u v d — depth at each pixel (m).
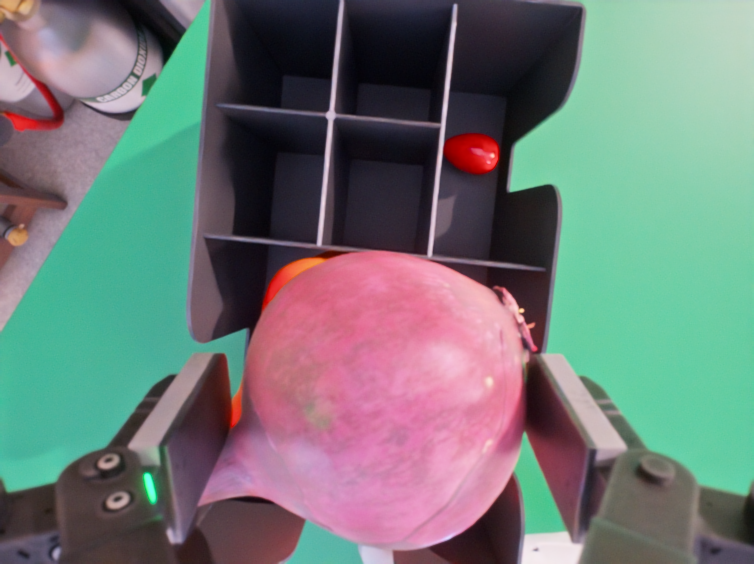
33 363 0.319
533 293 0.223
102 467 0.081
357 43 0.251
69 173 1.230
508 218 0.273
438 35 0.234
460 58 0.256
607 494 0.079
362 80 0.300
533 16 0.209
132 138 0.310
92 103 0.681
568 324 0.311
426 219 0.235
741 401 0.311
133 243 0.314
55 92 1.145
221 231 0.232
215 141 0.216
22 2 0.522
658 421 0.313
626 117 0.304
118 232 0.313
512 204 0.268
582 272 0.309
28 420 0.321
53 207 1.190
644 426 0.313
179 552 0.220
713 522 0.080
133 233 0.313
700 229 0.306
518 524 0.214
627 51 0.302
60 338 0.318
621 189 0.306
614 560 0.062
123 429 0.101
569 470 0.099
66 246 0.315
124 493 0.078
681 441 0.313
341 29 0.209
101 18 0.582
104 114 0.723
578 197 0.307
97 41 0.583
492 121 0.302
